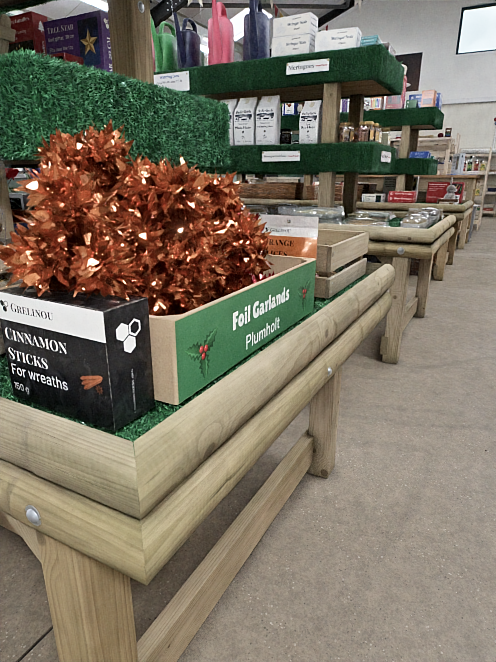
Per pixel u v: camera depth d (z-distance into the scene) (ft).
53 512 1.447
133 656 1.992
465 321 9.592
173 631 2.610
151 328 1.622
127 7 3.348
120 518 1.344
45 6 25.877
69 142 1.789
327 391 4.277
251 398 1.748
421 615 3.149
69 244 1.481
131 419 1.567
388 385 6.625
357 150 7.358
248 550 3.432
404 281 6.924
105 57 3.687
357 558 3.617
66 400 1.586
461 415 5.800
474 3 32.390
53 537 1.508
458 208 12.540
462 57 33.603
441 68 34.402
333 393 4.257
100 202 1.403
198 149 3.224
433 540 3.800
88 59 3.753
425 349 8.019
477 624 3.087
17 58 2.032
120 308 1.434
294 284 2.515
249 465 1.834
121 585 1.834
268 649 2.917
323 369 2.543
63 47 3.838
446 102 34.728
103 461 1.264
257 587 3.357
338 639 2.982
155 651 2.469
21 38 3.983
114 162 1.972
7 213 2.753
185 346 1.658
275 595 3.293
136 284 1.596
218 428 1.548
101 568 1.708
